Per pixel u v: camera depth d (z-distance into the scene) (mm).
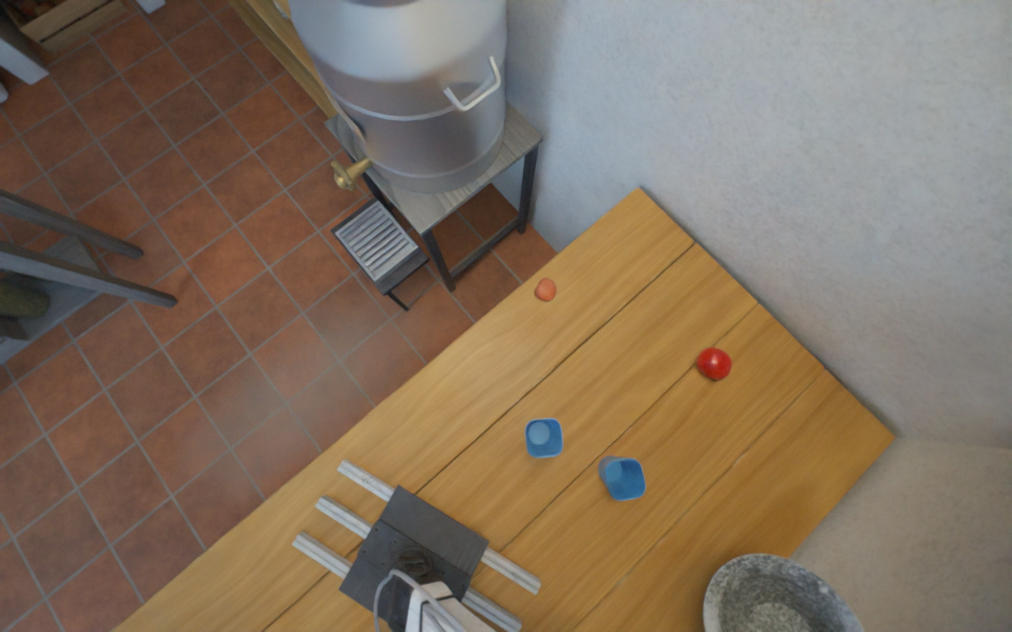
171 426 1562
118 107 1879
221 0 2017
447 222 1752
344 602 747
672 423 818
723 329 861
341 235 1359
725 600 591
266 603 746
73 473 1524
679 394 831
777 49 534
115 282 1396
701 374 840
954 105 435
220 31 1975
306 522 777
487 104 845
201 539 1474
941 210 508
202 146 1834
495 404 826
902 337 673
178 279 1694
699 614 743
